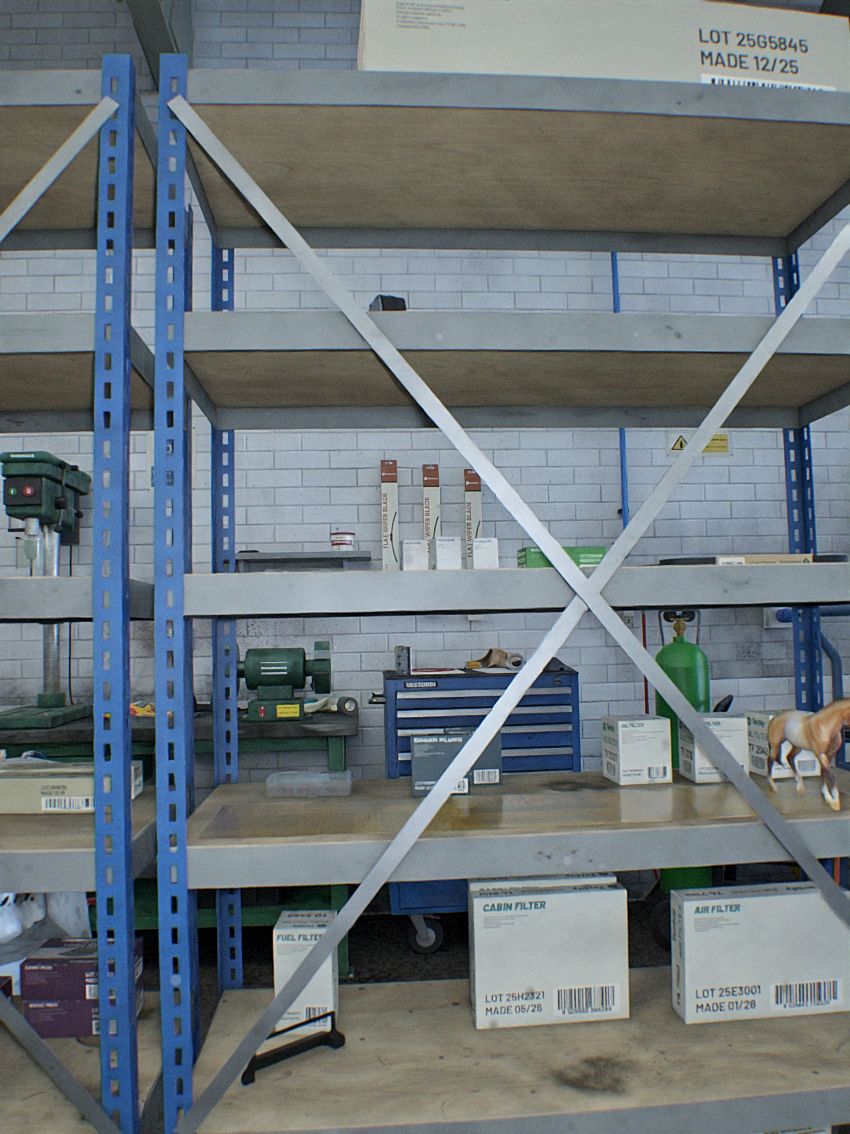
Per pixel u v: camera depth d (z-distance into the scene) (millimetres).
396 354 1097
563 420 1569
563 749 2962
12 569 3360
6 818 1217
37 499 2880
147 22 3064
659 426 1582
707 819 1129
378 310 1203
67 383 1345
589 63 1275
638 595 1106
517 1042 1251
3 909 2028
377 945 3045
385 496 3444
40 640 3352
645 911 3329
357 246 1562
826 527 3613
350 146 1291
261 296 3499
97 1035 1284
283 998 1039
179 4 3250
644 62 1287
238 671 2910
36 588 1052
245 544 3433
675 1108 1069
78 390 1386
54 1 3514
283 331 1094
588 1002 1315
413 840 1063
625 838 1085
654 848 1087
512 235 1584
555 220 1550
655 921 2928
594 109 1144
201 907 2870
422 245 1570
